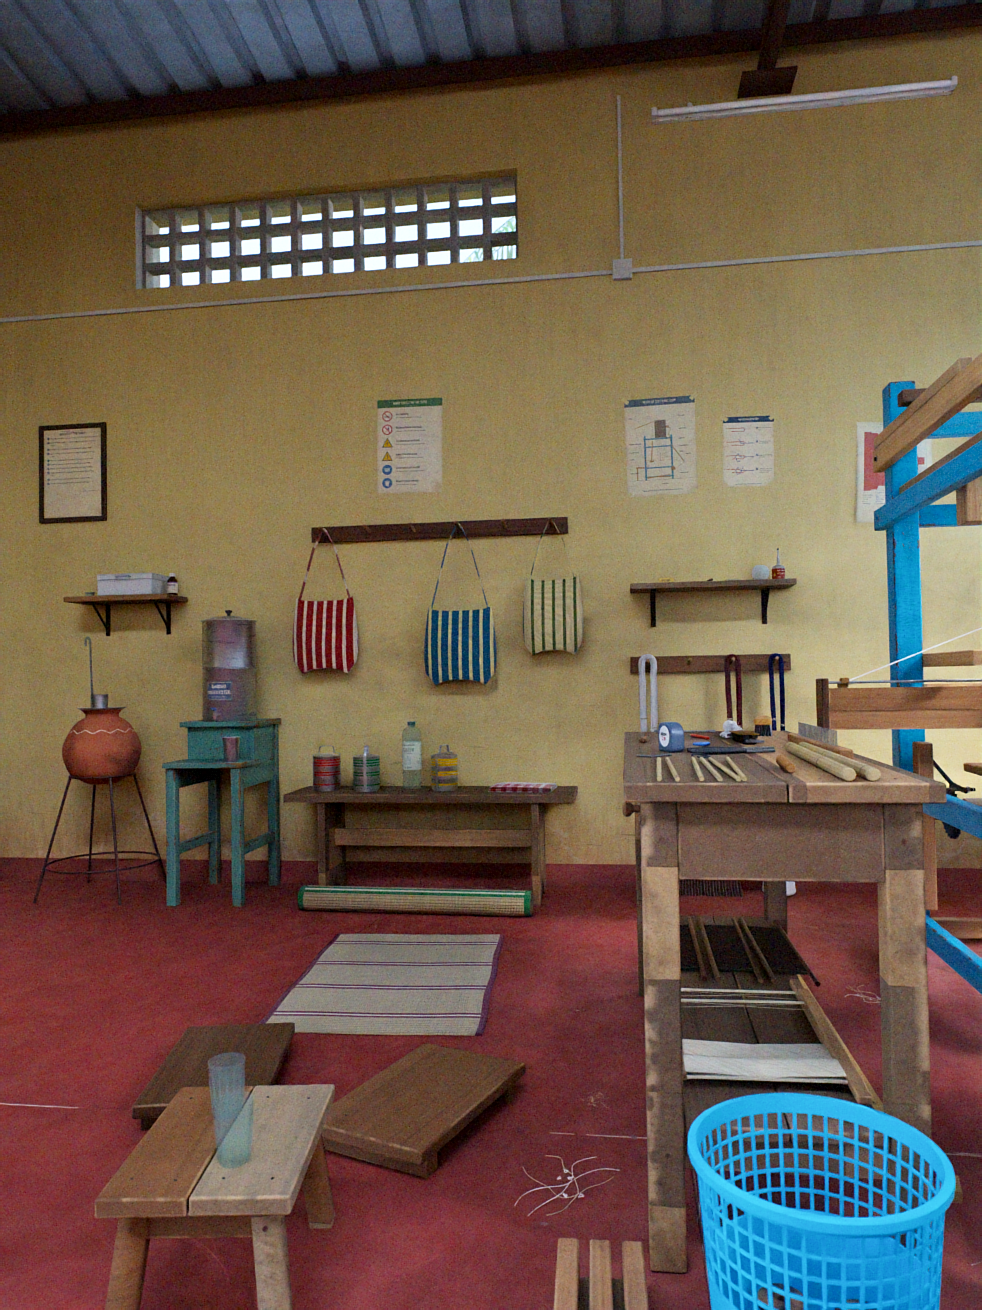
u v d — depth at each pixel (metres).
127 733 3.896
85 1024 2.421
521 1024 2.369
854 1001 2.493
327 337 4.117
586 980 2.704
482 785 3.974
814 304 3.819
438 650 3.911
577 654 3.928
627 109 3.947
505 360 3.999
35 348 4.320
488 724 3.976
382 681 4.047
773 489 3.827
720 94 3.892
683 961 2.147
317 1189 1.492
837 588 3.782
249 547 4.148
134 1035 2.339
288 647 4.112
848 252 3.793
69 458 4.274
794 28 3.735
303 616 4.018
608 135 3.956
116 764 3.834
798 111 3.844
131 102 4.144
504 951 3.005
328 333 4.117
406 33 3.791
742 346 3.857
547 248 3.983
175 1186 1.235
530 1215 1.526
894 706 2.708
